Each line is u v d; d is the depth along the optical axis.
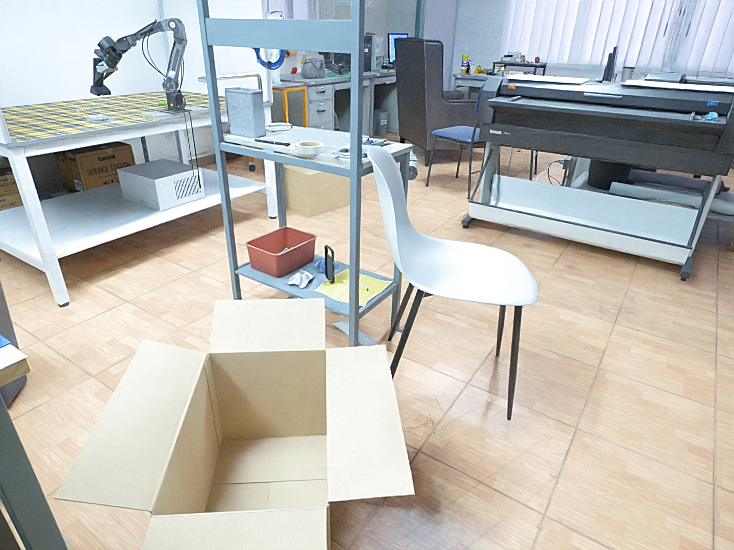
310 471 1.446
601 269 2.733
